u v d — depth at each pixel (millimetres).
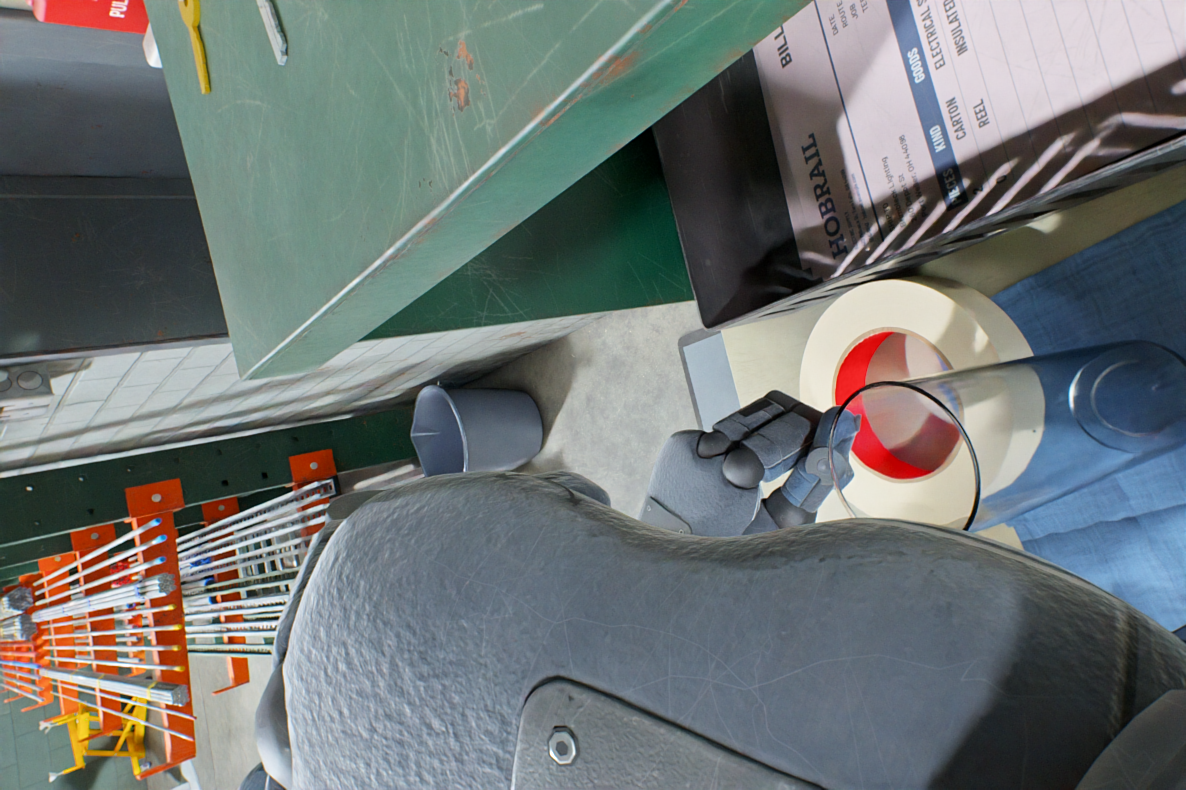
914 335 464
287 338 365
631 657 85
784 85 531
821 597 81
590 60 187
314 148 311
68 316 1440
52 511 2460
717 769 79
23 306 1414
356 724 98
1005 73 431
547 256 521
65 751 8583
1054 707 74
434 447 2667
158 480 2595
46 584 4433
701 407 2047
